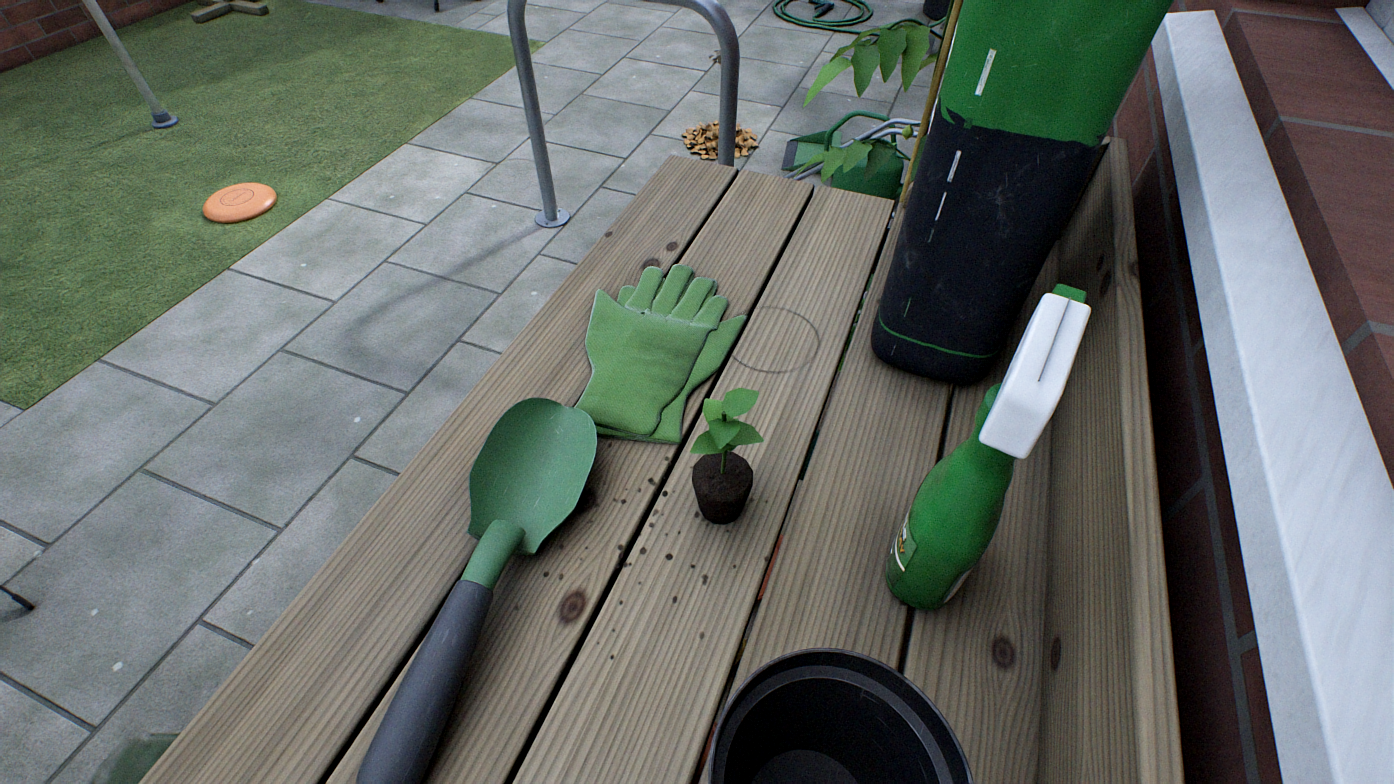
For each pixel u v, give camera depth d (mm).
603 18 3581
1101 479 425
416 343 1869
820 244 745
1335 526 254
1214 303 365
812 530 499
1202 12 623
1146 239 617
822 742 385
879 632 447
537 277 2071
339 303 1985
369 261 2123
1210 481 390
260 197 2321
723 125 1773
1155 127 690
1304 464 275
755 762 375
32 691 1238
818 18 3589
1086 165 431
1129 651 326
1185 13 629
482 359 1826
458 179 2463
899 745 338
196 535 1456
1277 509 264
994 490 374
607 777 388
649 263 720
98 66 3136
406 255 2147
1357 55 508
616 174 2489
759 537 495
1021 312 668
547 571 476
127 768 1148
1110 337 489
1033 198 447
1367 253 337
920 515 406
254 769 390
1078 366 543
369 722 408
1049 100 403
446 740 401
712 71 3120
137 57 3210
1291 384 305
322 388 1752
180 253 2148
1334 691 216
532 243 2193
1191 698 346
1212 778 313
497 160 2558
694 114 2821
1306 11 573
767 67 3152
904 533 427
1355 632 227
